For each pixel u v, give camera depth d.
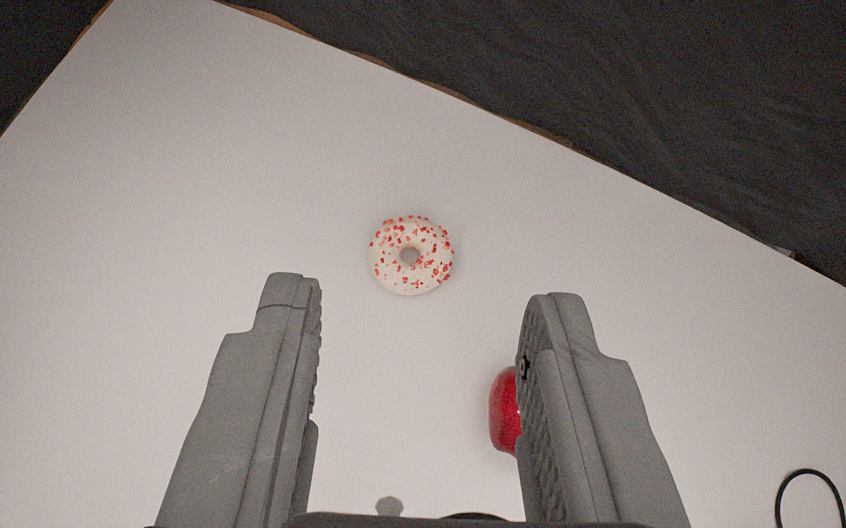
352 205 0.687
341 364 0.627
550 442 0.114
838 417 0.610
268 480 0.089
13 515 0.562
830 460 0.594
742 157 0.599
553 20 0.571
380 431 0.604
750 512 0.577
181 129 0.719
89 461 0.585
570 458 0.098
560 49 0.602
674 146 0.628
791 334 0.643
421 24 0.659
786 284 0.664
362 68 0.752
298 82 0.744
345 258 0.666
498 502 0.582
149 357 0.624
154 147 0.711
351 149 0.712
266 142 0.714
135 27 0.776
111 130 0.719
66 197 0.687
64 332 0.631
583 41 0.579
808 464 0.593
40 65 0.729
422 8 0.637
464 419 0.609
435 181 0.699
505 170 0.706
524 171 0.706
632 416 0.105
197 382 0.617
